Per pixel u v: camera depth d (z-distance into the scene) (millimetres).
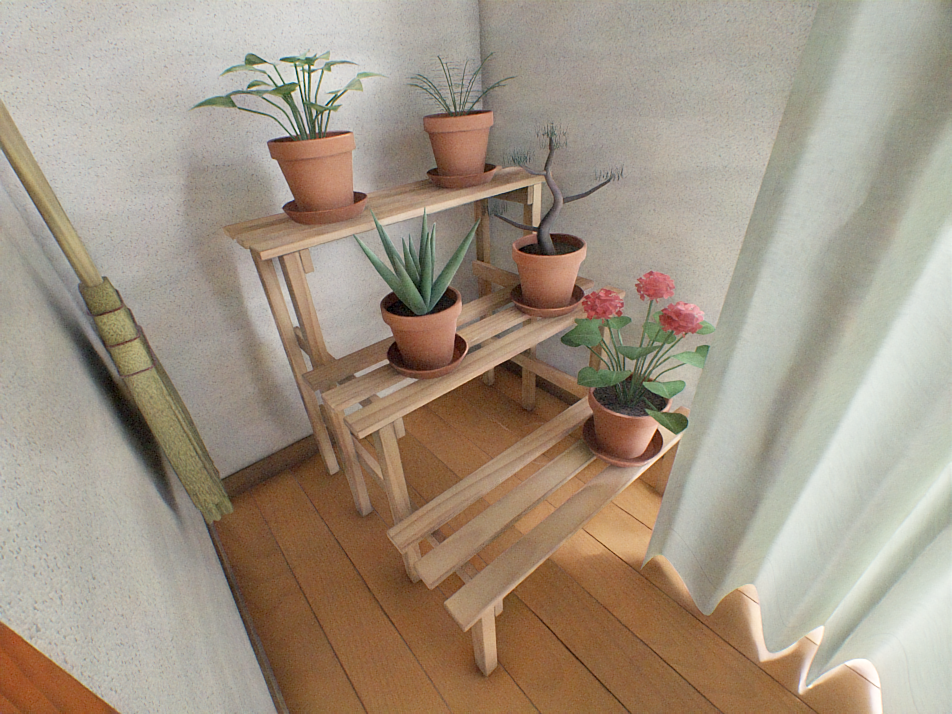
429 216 1065
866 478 487
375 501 989
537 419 1176
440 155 821
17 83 582
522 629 741
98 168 664
